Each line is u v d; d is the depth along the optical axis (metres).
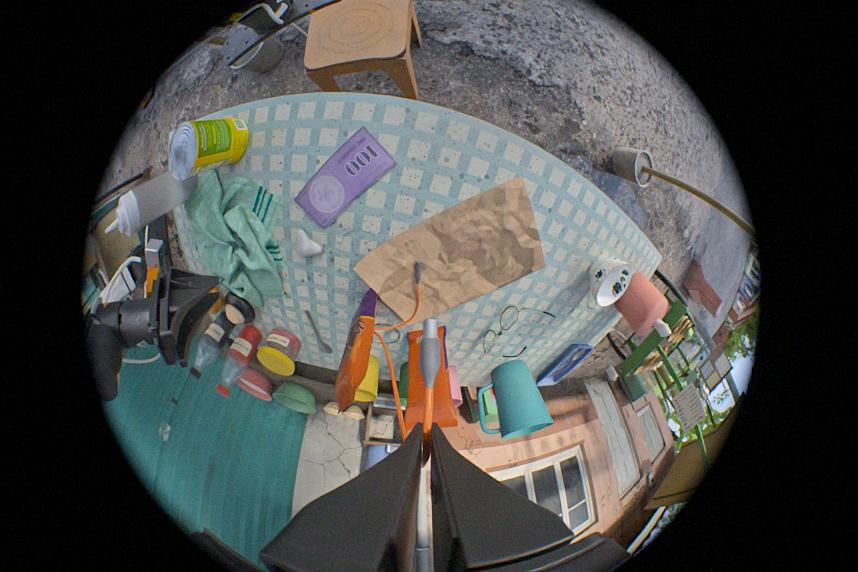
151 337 0.080
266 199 0.227
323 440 1.197
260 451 0.948
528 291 0.349
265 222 0.250
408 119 0.183
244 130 0.148
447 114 0.179
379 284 0.308
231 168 0.185
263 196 0.224
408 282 0.330
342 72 0.307
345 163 0.211
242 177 0.196
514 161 0.213
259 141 0.172
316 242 0.267
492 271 0.319
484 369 0.516
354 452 1.201
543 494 1.083
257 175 0.203
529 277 0.329
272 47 0.245
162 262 0.120
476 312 0.378
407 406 0.270
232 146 0.142
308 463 1.008
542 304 0.371
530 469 1.317
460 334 0.417
